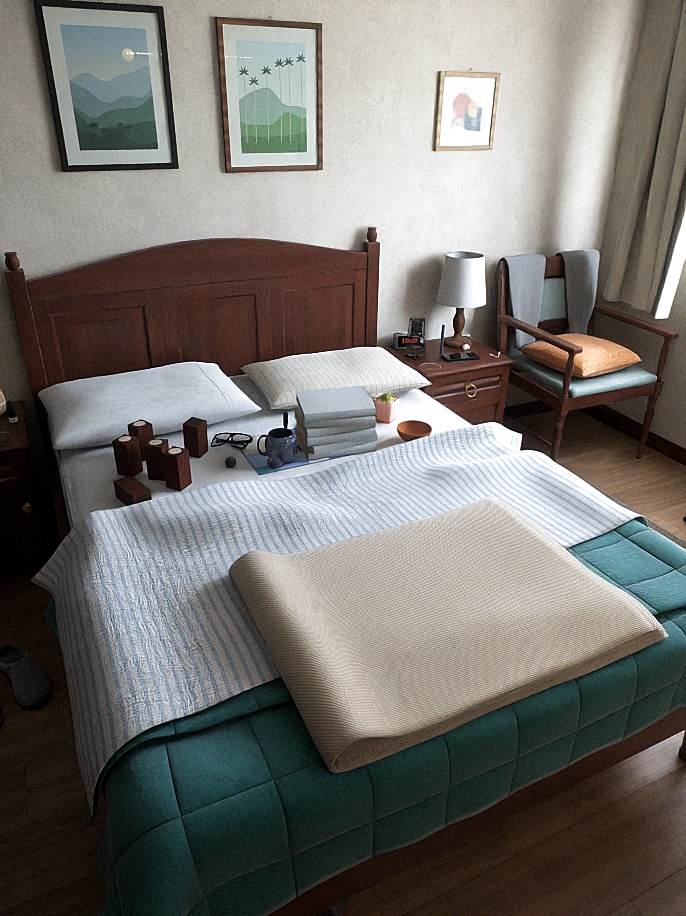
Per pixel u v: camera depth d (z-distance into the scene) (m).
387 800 1.177
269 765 1.143
